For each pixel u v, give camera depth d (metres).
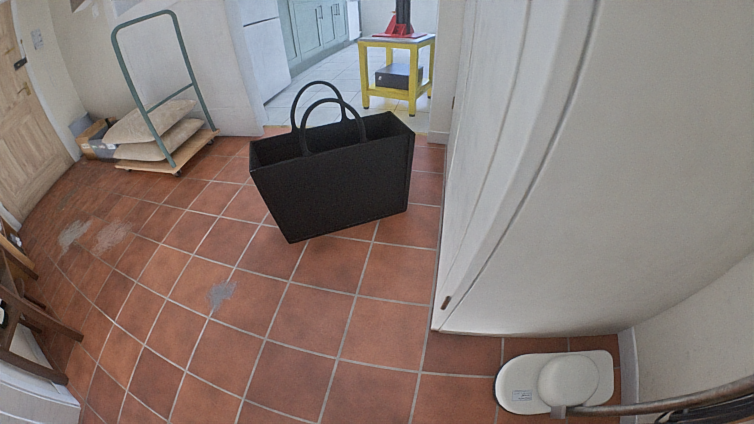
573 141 0.159
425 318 0.647
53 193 1.072
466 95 0.584
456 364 0.550
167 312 0.609
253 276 0.732
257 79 1.444
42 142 0.955
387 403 0.482
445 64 0.932
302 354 0.569
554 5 0.105
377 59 2.449
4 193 0.592
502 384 0.450
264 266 0.759
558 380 0.391
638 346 0.439
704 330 0.246
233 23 0.917
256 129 1.278
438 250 0.804
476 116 0.386
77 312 0.515
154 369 0.463
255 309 0.653
